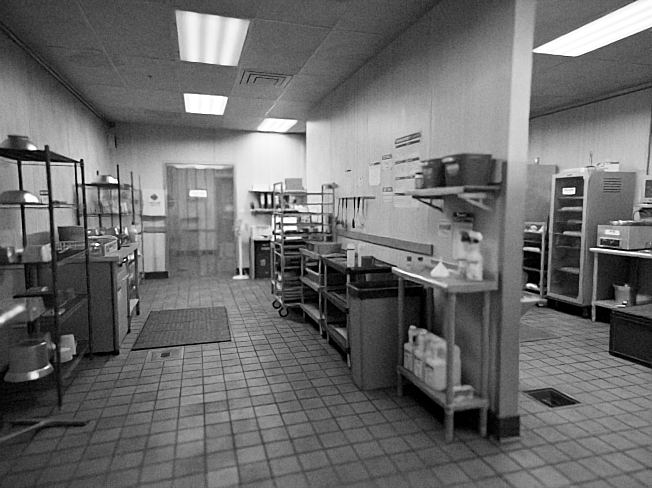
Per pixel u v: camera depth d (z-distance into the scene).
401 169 3.585
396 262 3.721
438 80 3.023
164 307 5.686
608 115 5.541
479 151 2.607
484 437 2.548
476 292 2.668
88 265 3.660
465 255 2.577
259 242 7.843
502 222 2.423
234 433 2.574
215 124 7.538
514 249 2.435
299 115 6.739
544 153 6.523
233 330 4.643
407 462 2.291
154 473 2.210
